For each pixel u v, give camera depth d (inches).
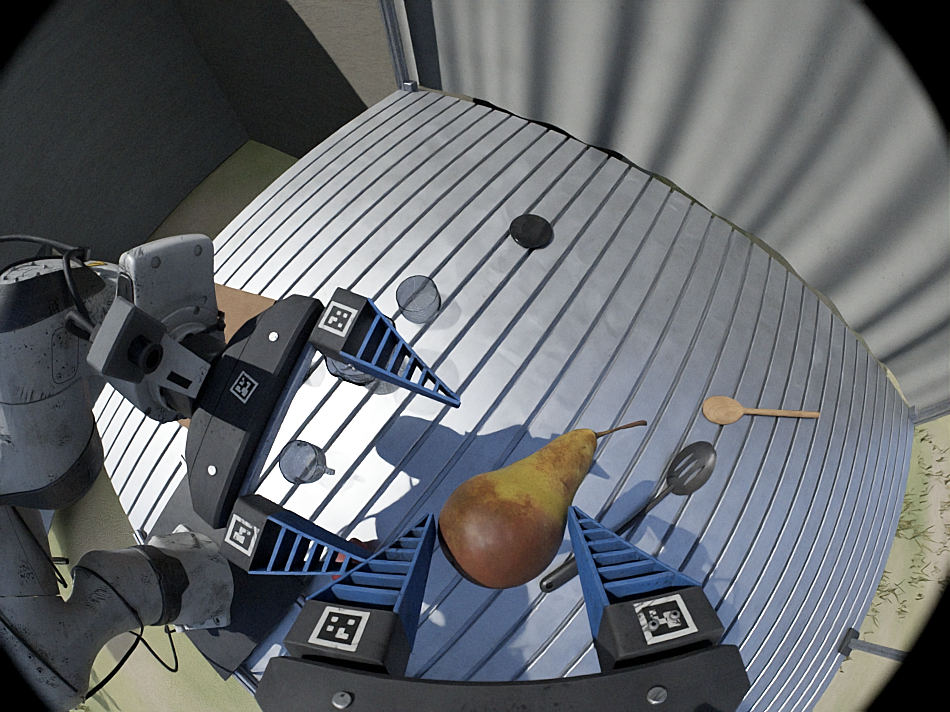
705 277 21.24
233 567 16.05
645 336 20.12
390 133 29.78
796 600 12.36
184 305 6.99
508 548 5.75
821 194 14.64
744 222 21.95
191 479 6.15
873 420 15.43
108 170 54.48
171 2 35.61
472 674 14.32
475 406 19.57
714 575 14.52
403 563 5.24
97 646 5.45
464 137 28.14
